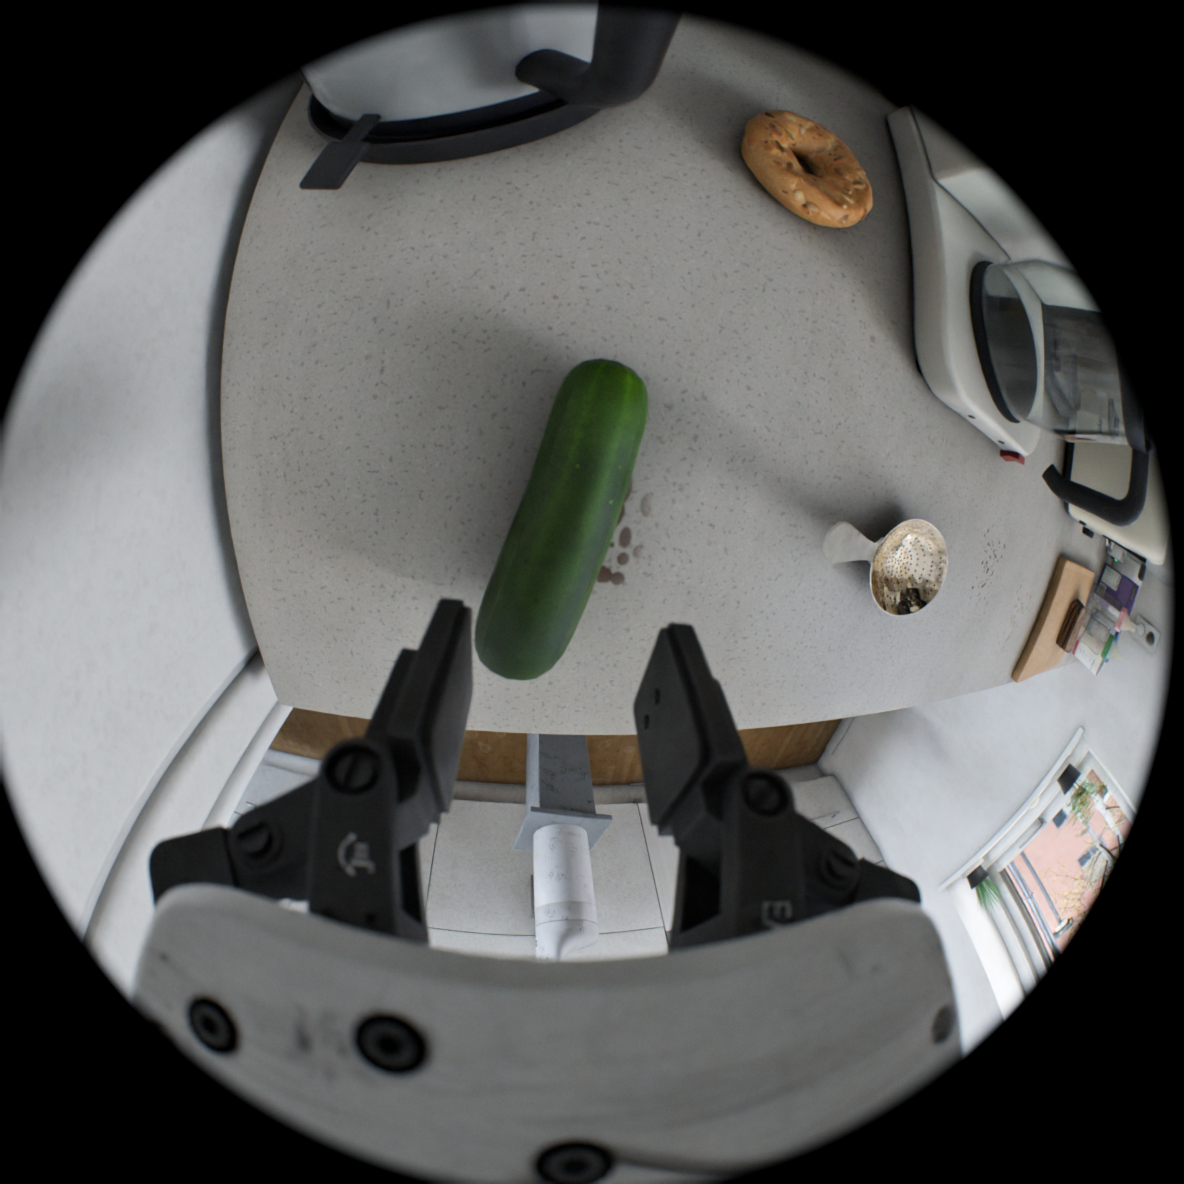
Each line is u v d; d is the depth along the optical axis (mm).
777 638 246
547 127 90
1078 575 249
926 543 209
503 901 1068
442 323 150
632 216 128
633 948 937
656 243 136
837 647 256
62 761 52
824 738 1707
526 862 1223
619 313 154
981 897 620
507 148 101
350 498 184
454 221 123
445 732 67
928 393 169
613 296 150
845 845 52
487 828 1335
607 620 229
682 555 214
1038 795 521
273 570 197
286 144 66
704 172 112
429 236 126
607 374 134
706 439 185
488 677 241
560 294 148
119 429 88
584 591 171
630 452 151
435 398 167
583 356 164
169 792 130
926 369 151
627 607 226
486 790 1576
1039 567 250
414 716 58
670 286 148
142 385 94
